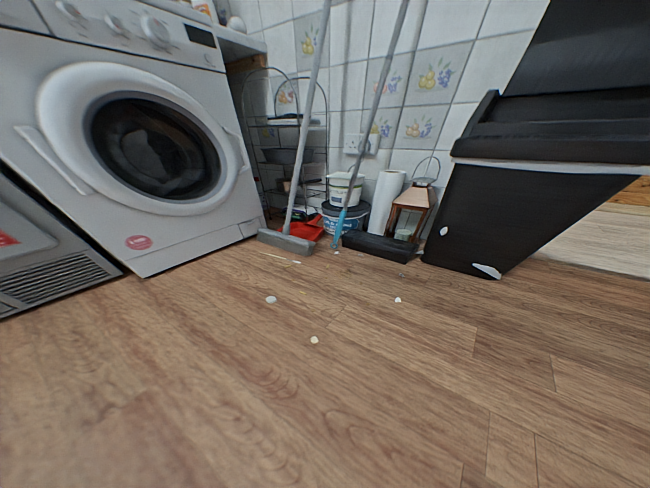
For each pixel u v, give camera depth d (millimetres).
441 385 419
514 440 343
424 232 968
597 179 415
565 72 464
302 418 371
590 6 405
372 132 803
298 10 678
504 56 525
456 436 348
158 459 325
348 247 917
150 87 481
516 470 312
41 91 388
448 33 548
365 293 662
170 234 710
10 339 518
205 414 377
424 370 445
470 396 401
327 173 1034
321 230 985
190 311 598
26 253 518
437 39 564
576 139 384
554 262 810
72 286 644
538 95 509
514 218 540
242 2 745
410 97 674
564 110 503
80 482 304
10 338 521
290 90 861
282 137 1033
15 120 394
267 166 1222
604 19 410
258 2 722
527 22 478
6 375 440
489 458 324
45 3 360
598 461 321
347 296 650
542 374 437
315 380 428
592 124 369
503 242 597
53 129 409
